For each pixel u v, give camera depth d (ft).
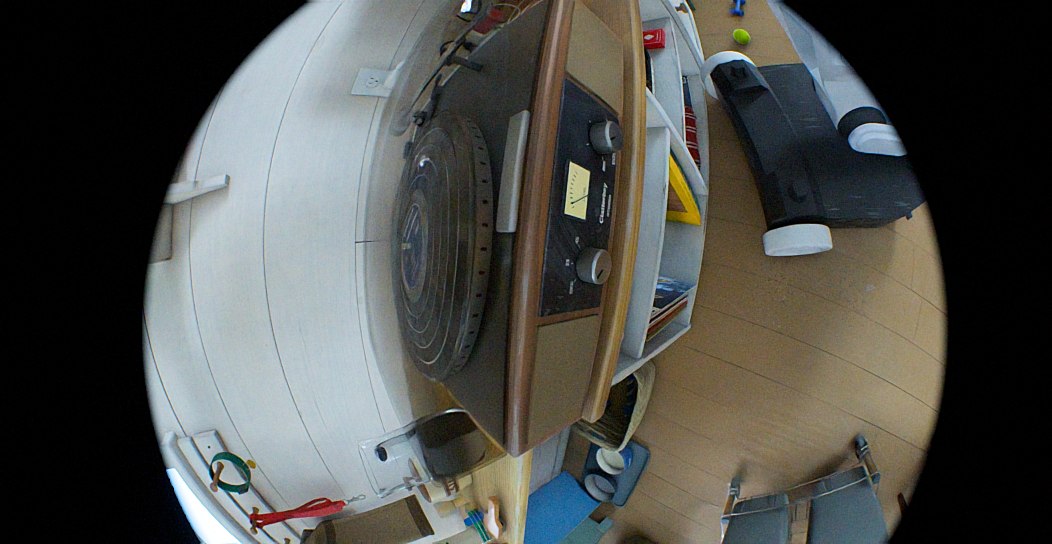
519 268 0.475
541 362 0.566
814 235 0.840
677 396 2.454
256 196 0.516
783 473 1.459
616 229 0.678
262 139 0.372
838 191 0.601
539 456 3.437
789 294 1.436
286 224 0.748
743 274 1.759
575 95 0.375
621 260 0.689
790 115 0.645
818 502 0.742
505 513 1.360
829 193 0.672
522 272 0.471
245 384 0.685
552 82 0.332
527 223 0.440
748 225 1.611
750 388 1.824
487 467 1.359
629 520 3.114
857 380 0.875
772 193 1.008
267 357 0.820
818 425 1.208
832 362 1.122
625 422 2.903
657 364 2.598
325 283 1.059
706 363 2.172
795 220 0.973
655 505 2.748
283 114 0.396
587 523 3.331
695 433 2.310
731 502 1.541
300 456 1.036
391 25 0.470
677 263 2.049
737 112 0.949
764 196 1.120
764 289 1.624
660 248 1.078
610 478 3.200
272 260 0.742
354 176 0.965
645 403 2.543
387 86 0.770
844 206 0.600
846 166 0.452
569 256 0.527
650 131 0.910
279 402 0.907
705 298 2.093
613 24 0.397
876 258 0.593
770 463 1.602
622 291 0.718
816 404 1.250
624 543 3.230
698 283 2.121
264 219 0.619
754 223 1.560
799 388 1.411
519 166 0.337
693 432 2.329
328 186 0.868
